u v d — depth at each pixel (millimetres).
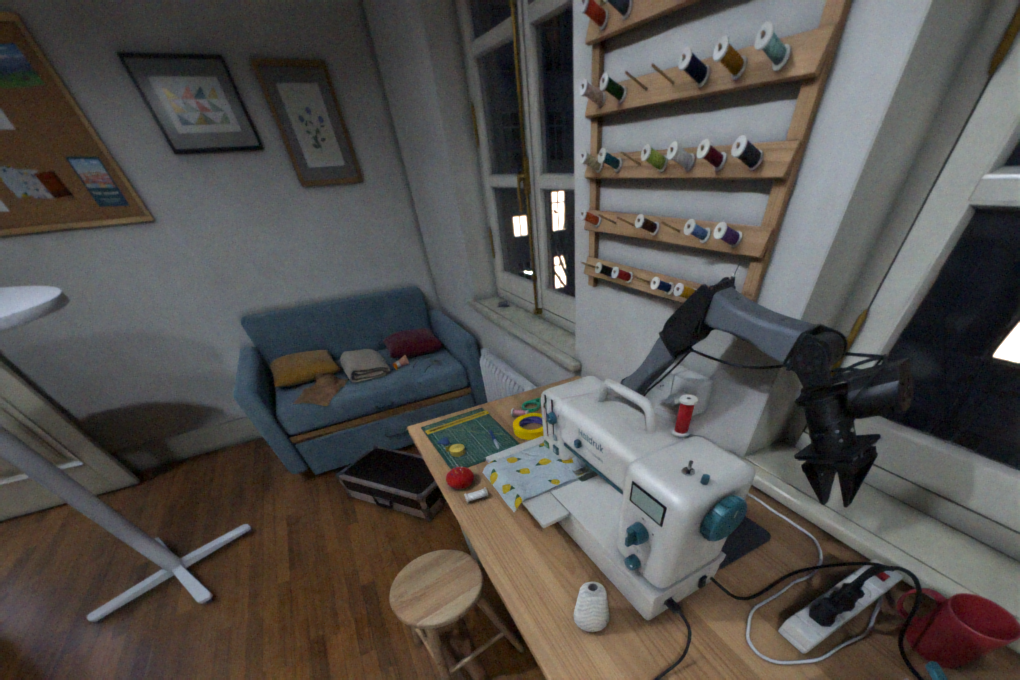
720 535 481
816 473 652
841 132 524
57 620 1625
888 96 473
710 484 458
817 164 560
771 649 594
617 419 580
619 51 759
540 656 606
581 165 973
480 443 1068
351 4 1750
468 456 1024
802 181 584
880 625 614
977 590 606
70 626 1599
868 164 520
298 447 2095
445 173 1722
